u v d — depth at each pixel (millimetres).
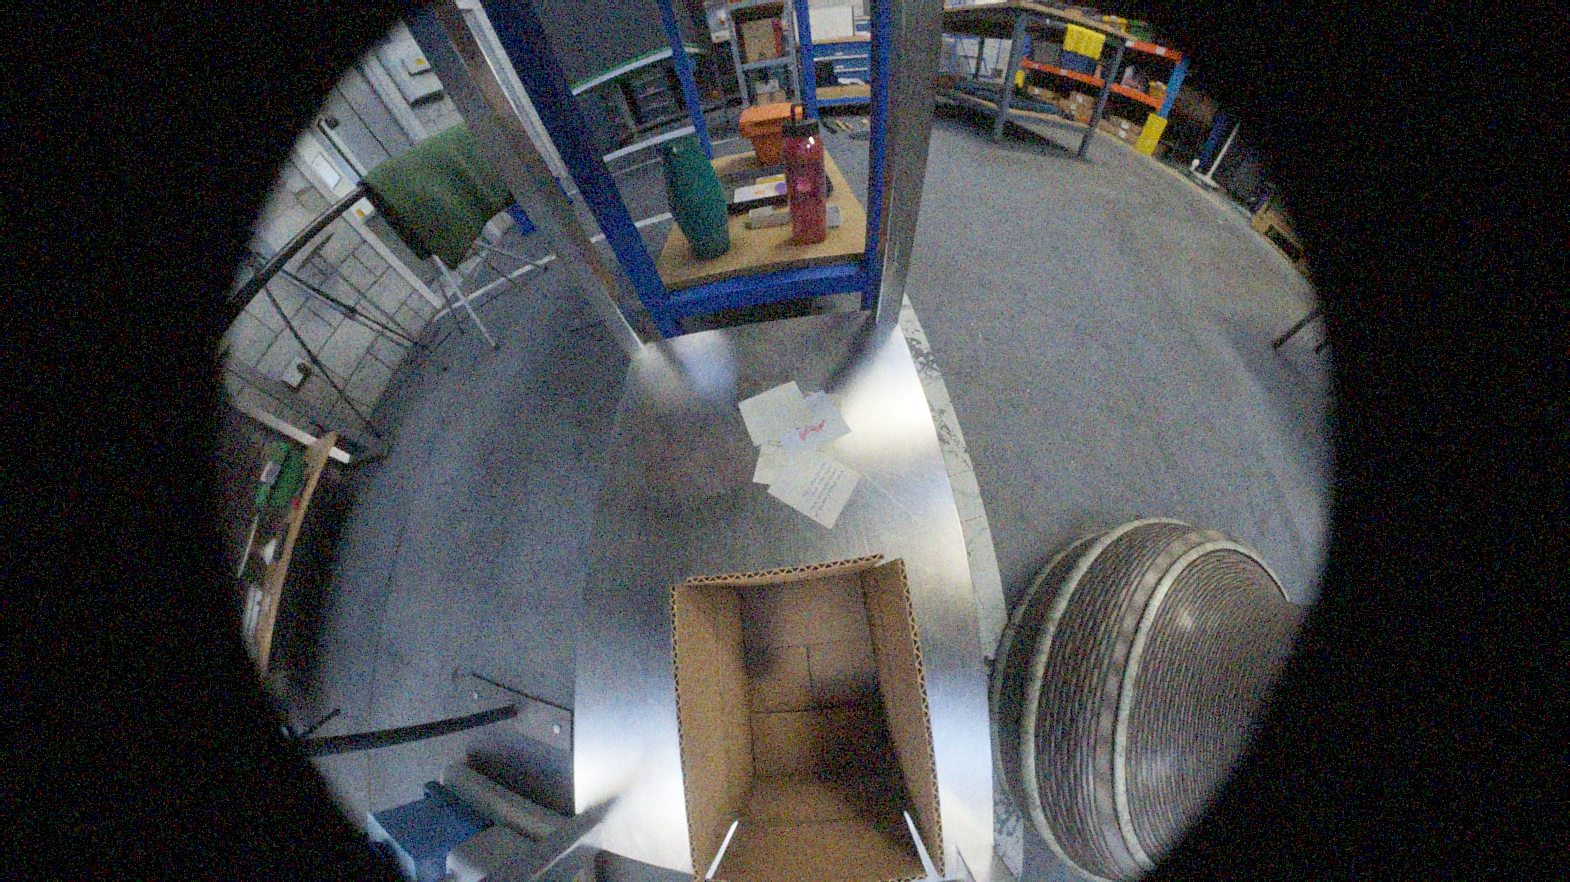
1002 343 615
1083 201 923
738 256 534
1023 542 431
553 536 574
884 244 318
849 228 531
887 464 330
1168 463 416
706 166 403
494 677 444
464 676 447
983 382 578
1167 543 232
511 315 1097
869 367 392
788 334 442
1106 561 284
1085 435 485
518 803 294
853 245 499
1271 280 563
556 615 495
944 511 296
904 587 149
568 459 659
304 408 524
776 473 345
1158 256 705
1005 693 307
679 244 604
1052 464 476
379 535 680
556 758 368
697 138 366
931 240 835
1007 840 225
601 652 281
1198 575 190
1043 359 579
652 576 313
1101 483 439
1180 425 440
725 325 769
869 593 238
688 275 532
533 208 241
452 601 534
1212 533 210
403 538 651
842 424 360
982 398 562
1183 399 462
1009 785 249
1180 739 115
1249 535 294
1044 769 201
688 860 171
